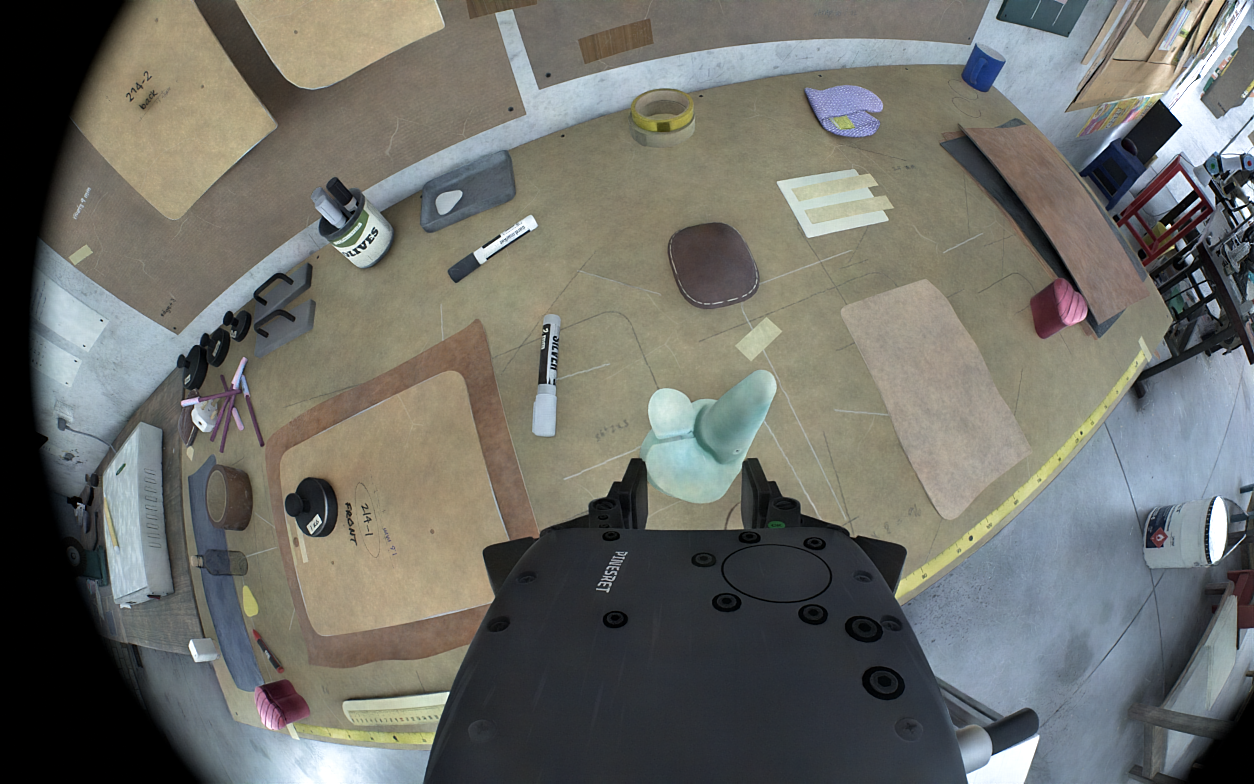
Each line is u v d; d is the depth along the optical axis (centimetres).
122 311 23.7
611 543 10.2
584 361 42.0
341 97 34.1
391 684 26.8
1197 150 147.5
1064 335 42.9
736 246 43.7
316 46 23.8
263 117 25.5
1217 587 65.3
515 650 5.7
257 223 38.9
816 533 10.7
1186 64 86.3
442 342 42.7
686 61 56.2
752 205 49.9
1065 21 59.3
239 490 31.4
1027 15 57.5
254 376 40.9
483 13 35.7
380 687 26.4
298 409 39.2
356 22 24.8
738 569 8.8
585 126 56.8
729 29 52.3
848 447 38.4
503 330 43.5
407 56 35.3
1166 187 198.9
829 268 46.3
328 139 37.7
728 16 50.0
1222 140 114.5
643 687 5.0
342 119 36.8
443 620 30.7
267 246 43.3
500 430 38.9
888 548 11.5
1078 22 61.0
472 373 41.2
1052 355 41.8
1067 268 44.9
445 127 47.7
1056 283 39.4
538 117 55.0
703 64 57.8
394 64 35.1
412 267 47.3
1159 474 108.4
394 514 34.6
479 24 36.8
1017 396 39.8
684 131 53.0
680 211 49.6
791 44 58.9
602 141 55.2
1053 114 107.6
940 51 68.0
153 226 22.7
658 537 10.6
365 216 42.3
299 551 31.3
